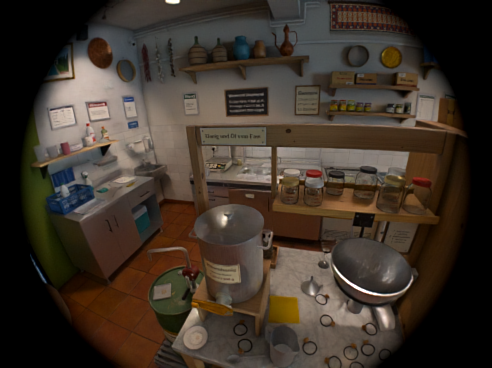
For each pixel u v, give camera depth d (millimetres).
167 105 3143
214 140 815
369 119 2460
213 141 818
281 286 1088
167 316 1079
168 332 1183
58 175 1929
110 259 2068
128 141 2975
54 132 1897
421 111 2229
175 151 3438
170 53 2799
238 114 2897
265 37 2411
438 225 668
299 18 2222
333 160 2790
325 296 1005
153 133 3417
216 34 2541
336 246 654
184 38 2663
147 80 2951
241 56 2365
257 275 799
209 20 2487
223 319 921
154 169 3441
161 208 3710
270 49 2454
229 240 680
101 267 1951
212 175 2671
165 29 2638
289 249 1362
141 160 3277
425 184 600
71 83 2003
